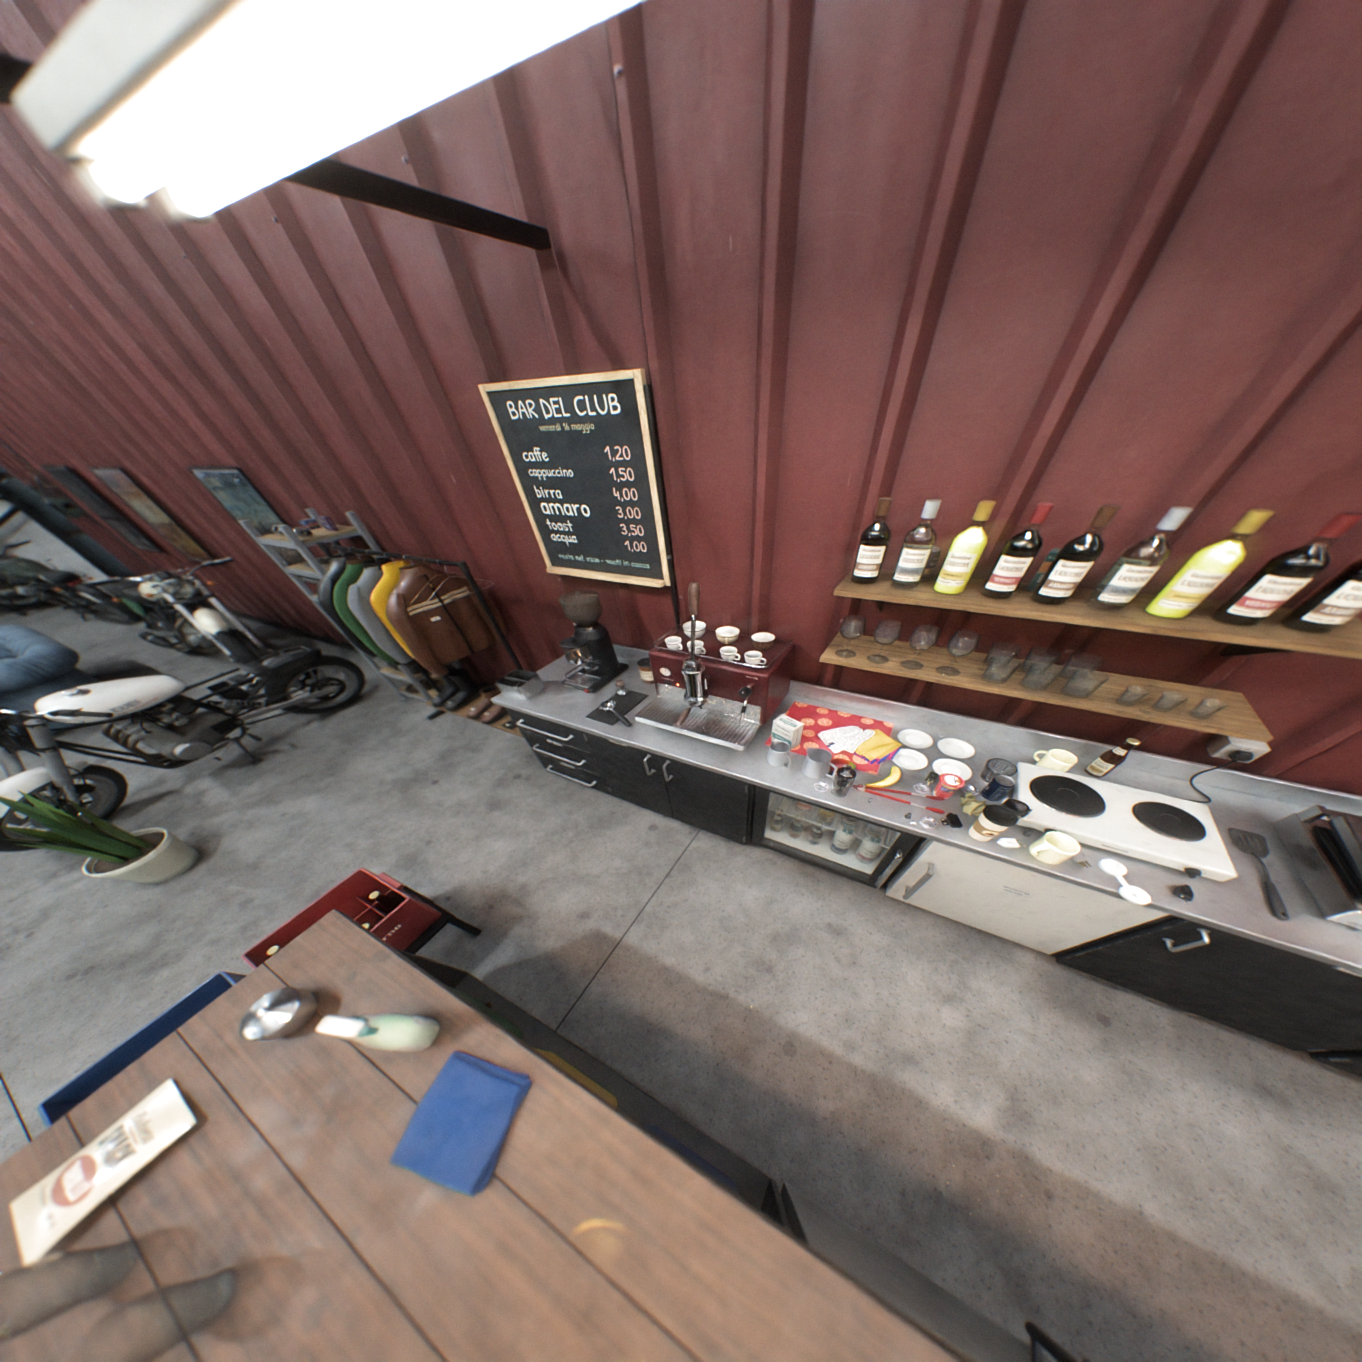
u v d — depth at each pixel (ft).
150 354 7.295
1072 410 3.140
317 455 7.460
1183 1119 4.321
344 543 9.343
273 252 4.996
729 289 3.492
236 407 7.453
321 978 3.228
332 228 4.502
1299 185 2.223
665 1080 4.768
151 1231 2.245
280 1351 1.935
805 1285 2.010
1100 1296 3.513
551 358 4.516
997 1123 4.363
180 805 8.652
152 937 6.413
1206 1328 3.372
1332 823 3.743
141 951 6.248
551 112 3.190
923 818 4.444
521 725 6.916
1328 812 3.779
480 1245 2.154
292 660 9.628
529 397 4.758
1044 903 4.579
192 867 7.407
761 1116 4.491
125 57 1.137
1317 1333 3.332
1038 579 3.768
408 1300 2.030
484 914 6.453
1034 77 2.314
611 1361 1.875
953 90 2.421
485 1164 2.340
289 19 1.012
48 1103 3.643
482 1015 2.984
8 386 10.733
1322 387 2.636
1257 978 3.905
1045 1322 3.428
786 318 3.454
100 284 6.652
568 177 3.415
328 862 7.354
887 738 5.285
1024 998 5.236
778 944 5.893
